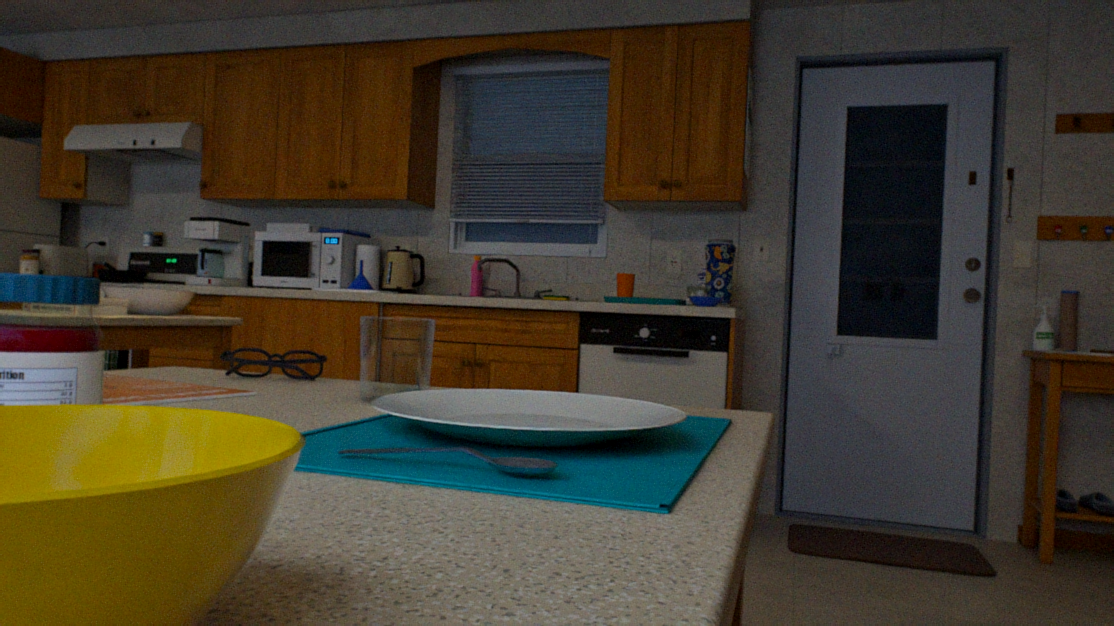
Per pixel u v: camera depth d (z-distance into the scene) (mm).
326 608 273
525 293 3961
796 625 2308
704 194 3431
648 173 3503
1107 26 3280
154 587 185
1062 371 3043
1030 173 3352
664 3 3467
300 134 4010
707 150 3431
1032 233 3347
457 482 464
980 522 3398
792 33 3636
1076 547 3274
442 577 311
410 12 3816
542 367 3319
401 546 348
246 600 277
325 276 3805
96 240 4758
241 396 857
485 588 300
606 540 372
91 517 167
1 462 270
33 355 422
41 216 4537
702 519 420
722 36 3419
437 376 3449
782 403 3625
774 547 3103
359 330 3525
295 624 259
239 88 4118
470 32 3726
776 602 2491
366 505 416
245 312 3696
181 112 4228
